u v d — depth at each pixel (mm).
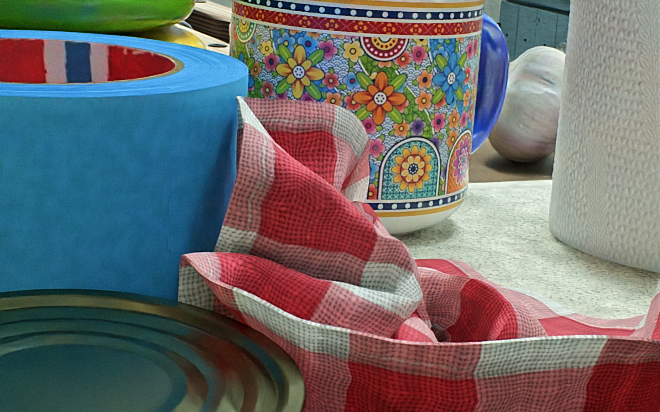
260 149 334
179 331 320
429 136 498
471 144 528
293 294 329
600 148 504
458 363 299
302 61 487
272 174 332
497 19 5065
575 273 489
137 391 290
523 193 603
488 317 391
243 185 331
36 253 329
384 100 488
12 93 323
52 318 321
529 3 4139
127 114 330
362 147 399
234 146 366
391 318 334
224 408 285
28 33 421
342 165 374
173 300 332
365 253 340
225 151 360
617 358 310
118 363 302
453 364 300
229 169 365
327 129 372
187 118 343
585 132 511
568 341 303
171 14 477
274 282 329
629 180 496
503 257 503
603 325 429
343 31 481
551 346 303
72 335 312
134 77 405
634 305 458
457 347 298
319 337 303
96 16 457
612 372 312
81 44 411
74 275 334
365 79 485
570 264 500
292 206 333
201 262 318
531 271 488
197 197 352
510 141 662
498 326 385
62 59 413
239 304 312
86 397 285
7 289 330
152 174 338
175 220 347
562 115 531
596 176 507
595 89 504
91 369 298
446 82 498
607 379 313
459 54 500
